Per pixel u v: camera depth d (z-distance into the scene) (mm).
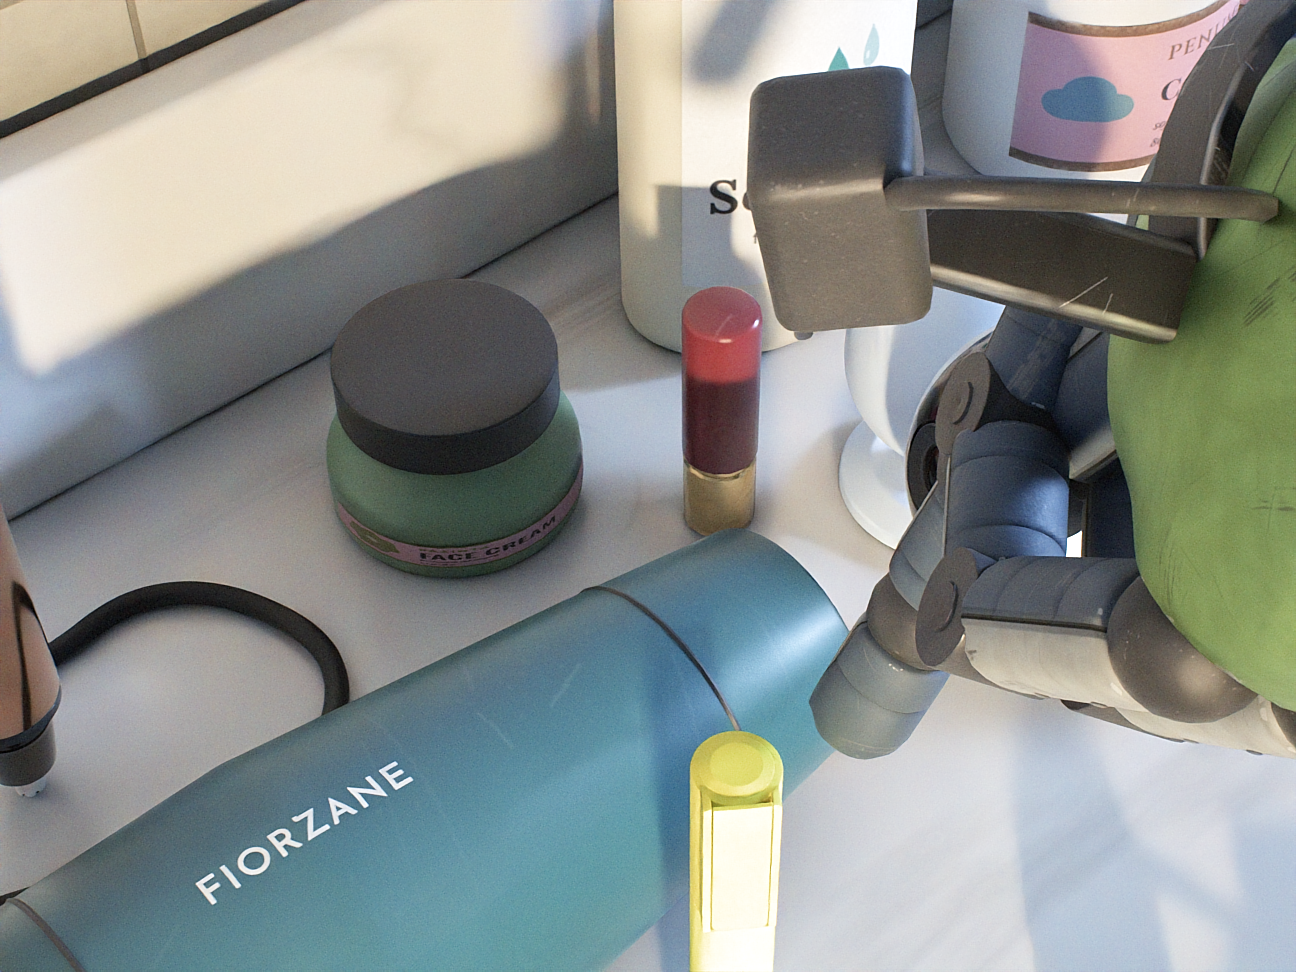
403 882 424
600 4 624
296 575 579
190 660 561
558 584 575
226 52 564
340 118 585
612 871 448
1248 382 250
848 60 567
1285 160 252
